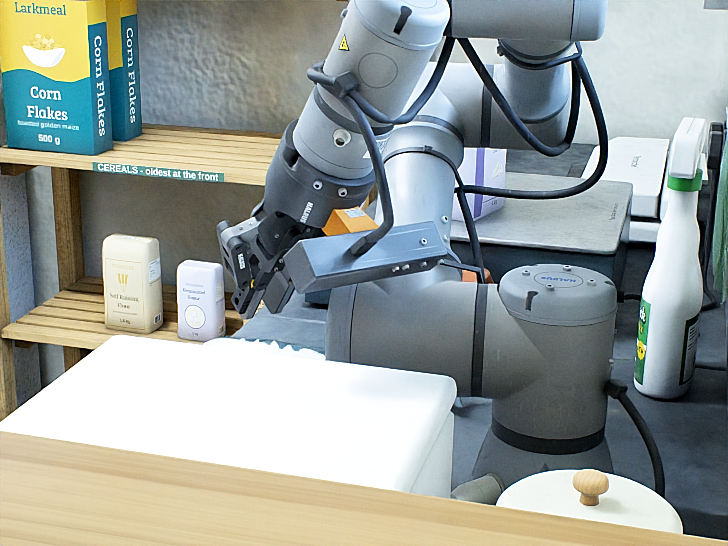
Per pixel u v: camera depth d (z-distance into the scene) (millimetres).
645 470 1065
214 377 841
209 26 2481
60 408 789
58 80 2234
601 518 696
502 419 931
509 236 1356
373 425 773
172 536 135
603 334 896
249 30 2460
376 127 824
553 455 915
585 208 1474
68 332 2381
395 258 851
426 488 776
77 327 2407
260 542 134
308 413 788
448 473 853
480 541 135
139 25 2523
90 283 2667
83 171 2666
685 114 2276
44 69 2236
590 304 881
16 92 2270
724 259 811
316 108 828
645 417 1168
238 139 2415
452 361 902
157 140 2400
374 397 814
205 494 144
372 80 794
